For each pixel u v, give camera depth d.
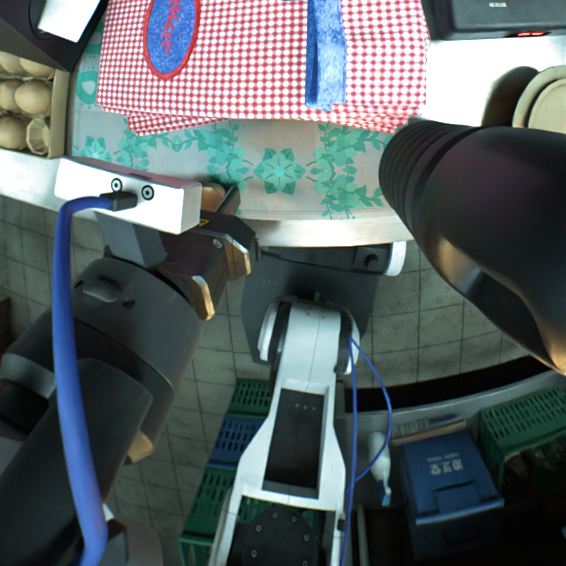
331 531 0.135
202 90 0.227
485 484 0.369
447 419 0.584
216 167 0.274
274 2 0.237
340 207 0.266
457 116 0.293
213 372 0.769
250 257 0.181
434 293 0.897
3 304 0.719
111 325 0.082
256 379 0.769
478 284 0.115
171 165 0.272
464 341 0.824
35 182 0.255
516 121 0.255
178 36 0.241
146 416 0.061
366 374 0.788
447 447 0.510
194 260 0.149
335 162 0.278
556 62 0.309
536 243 0.069
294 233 0.259
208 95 0.225
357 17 0.218
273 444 0.229
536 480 0.382
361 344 0.833
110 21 0.259
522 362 0.772
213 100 0.223
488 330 0.834
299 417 0.274
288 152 0.280
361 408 0.732
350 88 0.204
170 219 0.115
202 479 0.362
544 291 0.059
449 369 0.785
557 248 0.063
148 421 0.061
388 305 0.885
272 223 0.261
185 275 0.135
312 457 0.218
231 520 0.129
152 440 0.058
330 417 0.259
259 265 0.790
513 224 0.081
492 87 0.301
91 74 0.296
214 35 0.238
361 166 0.277
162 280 0.131
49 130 0.254
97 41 0.307
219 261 0.161
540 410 0.518
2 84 0.237
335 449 0.217
